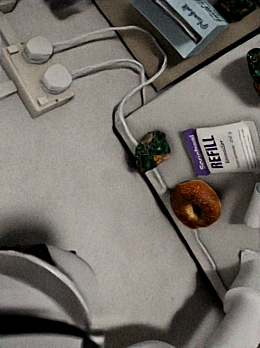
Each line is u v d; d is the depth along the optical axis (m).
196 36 0.450
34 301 0.090
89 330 0.110
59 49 0.538
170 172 0.483
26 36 0.500
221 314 0.617
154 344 0.355
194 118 0.392
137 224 0.542
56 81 0.438
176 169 0.470
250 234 0.422
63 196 0.472
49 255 0.125
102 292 0.465
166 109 0.419
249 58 0.253
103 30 0.531
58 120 0.500
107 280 0.476
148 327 0.495
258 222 0.366
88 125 0.534
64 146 0.495
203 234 0.504
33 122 0.471
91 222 0.489
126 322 0.473
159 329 0.508
